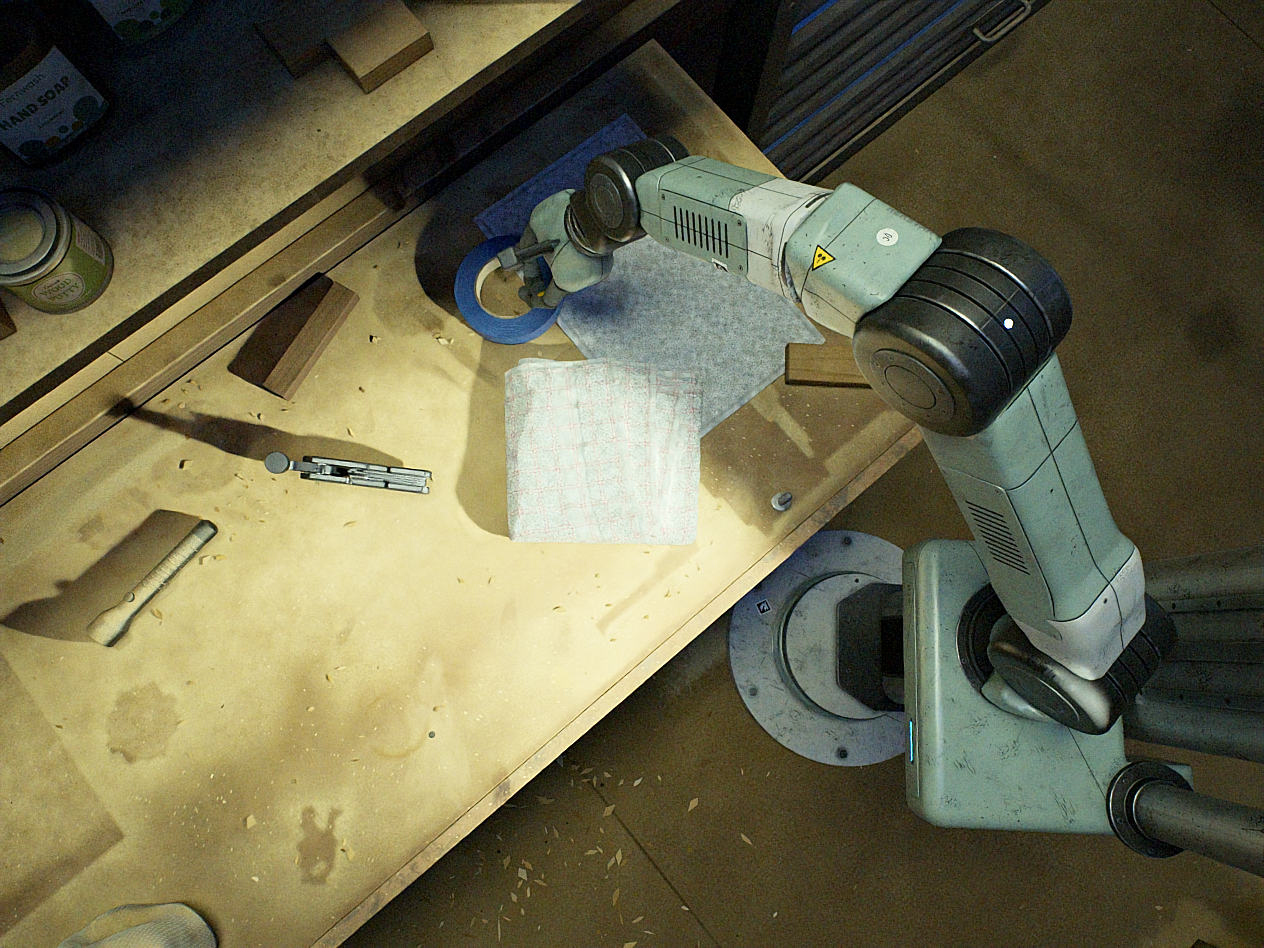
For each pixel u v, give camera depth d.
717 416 0.997
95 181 0.569
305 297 1.021
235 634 0.938
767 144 1.619
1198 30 2.128
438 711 0.925
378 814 0.902
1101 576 0.629
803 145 1.758
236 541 0.958
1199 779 1.755
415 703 0.927
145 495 0.967
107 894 0.881
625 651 0.943
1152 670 0.721
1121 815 0.825
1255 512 1.874
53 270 0.510
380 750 0.916
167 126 0.579
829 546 1.787
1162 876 1.714
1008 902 1.698
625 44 1.078
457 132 1.037
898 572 1.779
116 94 0.583
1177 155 2.053
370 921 1.665
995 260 0.489
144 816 0.897
